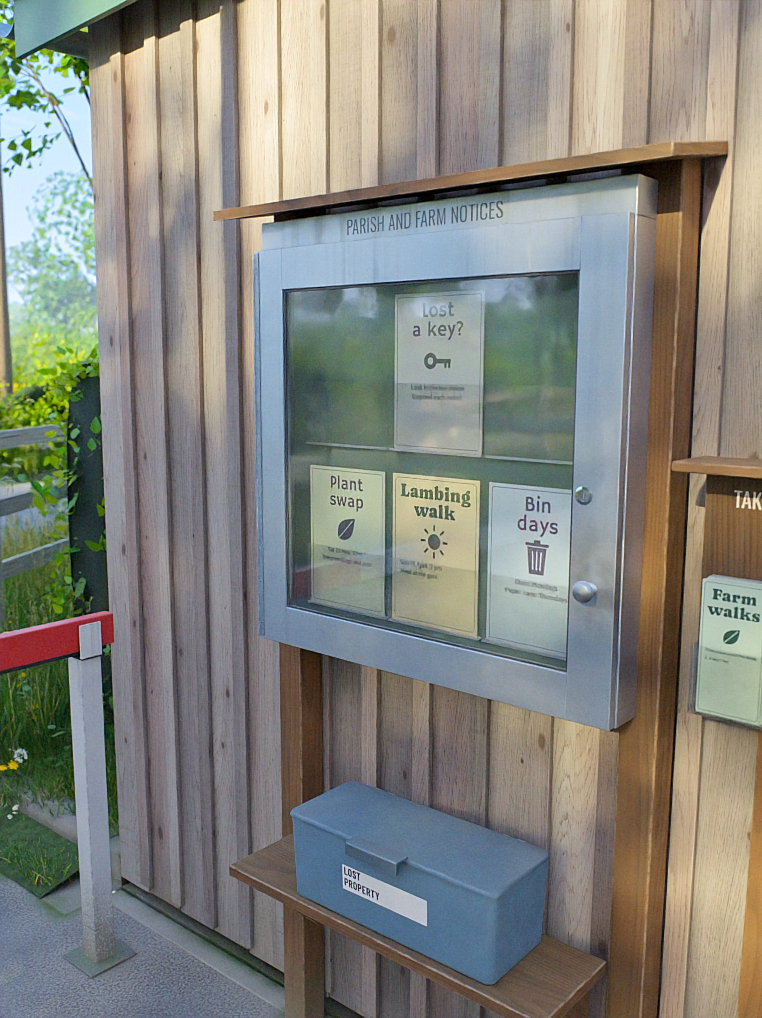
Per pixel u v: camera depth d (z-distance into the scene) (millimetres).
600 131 1627
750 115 1464
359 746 2170
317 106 2016
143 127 2422
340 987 2306
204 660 2482
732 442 1541
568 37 1629
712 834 1639
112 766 3565
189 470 2455
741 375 1519
